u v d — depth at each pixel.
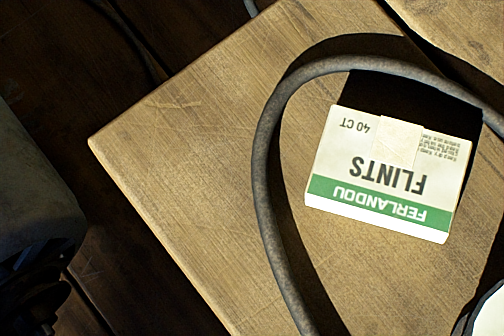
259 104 0.441
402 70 0.434
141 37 0.947
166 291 0.864
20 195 0.736
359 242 0.420
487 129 0.432
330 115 0.418
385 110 0.437
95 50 0.938
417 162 0.410
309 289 0.415
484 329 0.350
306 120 0.438
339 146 0.414
